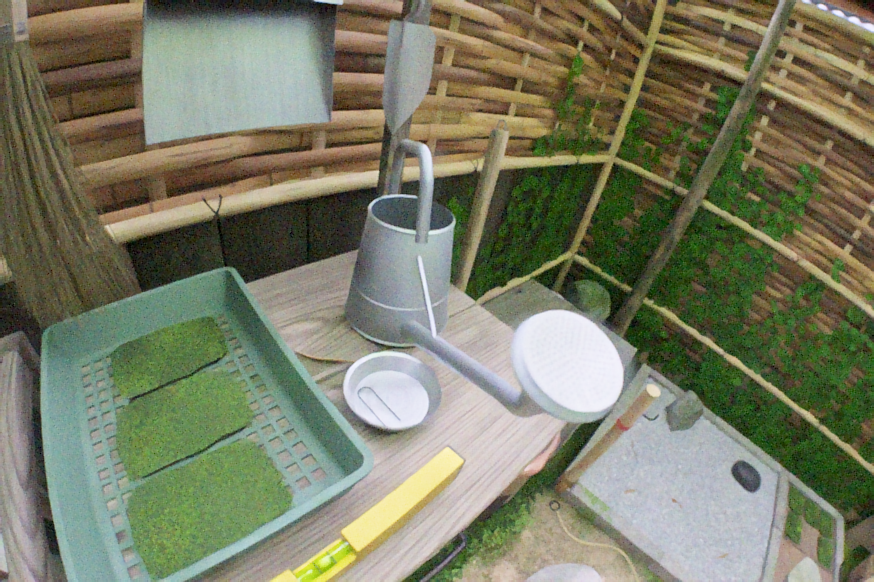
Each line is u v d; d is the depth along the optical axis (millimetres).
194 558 218
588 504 1004
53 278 258
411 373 440
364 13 503
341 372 431
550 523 996
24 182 198
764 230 1091
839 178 818
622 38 1063
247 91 307
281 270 674
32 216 203
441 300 474
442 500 323
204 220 485
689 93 1160
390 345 474
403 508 267
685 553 876
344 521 290
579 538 957
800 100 823
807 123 847
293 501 291
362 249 442
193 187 488
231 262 585
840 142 772
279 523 226
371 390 414
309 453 334
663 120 1272
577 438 1278
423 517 306
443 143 804
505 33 702
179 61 250
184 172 459
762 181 1055
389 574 258
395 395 414
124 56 311
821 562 760
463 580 830
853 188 791
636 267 1568
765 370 1221
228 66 284
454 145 829
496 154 640
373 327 466
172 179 450
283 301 511
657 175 1370
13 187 187
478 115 813
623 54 1095
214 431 318
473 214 722
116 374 334
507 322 1123
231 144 477
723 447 1254
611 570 871
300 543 264
